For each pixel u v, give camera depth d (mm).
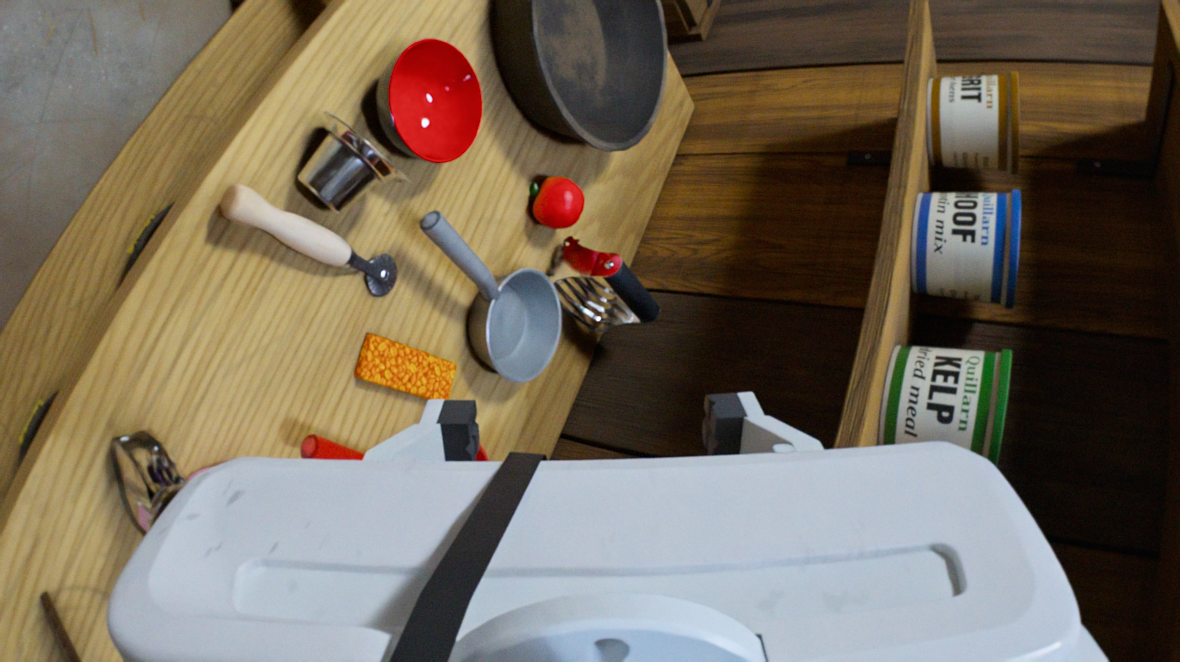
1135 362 556
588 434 861
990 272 571
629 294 788
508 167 746
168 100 943
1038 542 114
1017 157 638
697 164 1030
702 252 931
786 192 914
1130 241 618
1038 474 563
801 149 944
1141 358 554
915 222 614
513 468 149
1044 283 656
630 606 94
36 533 375
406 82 602
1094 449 542
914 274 626
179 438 468
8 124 876
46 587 379
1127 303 589
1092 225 654
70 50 941
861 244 809
